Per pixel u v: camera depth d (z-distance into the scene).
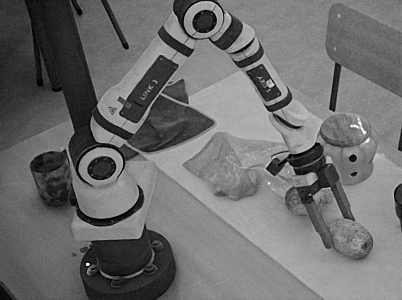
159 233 1.845
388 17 3.719
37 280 1.774
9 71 3.661
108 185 1.576
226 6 3.923
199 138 2.087
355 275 1.699
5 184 2.021
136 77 1.508
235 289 1.702
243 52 1.546
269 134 2.073
